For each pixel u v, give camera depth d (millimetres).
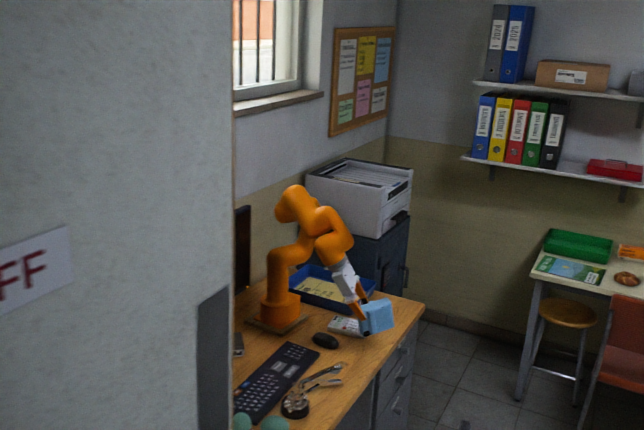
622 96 2729
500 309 3583
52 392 707
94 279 735
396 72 3461
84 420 766
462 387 3176
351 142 3161
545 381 3274
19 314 643
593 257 2957
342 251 1898
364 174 2881
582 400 3130
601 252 3095
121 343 803
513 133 2995
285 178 2600
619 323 2403
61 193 664
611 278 2802
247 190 2347
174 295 891
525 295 3491
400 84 3470
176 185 845
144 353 853
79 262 707
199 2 816
